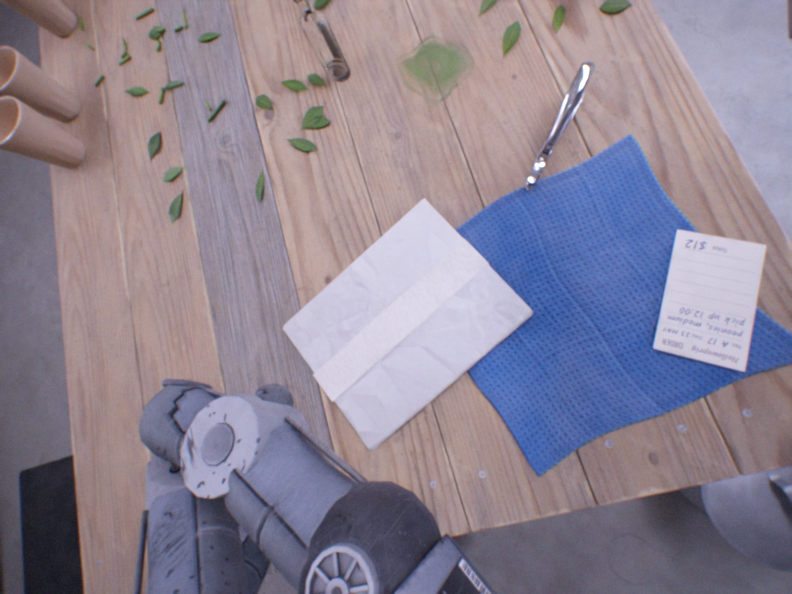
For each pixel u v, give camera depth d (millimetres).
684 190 387
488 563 1165
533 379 392
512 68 455
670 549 1061
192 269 522
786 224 1119
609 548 1095
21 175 1987
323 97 516
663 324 368
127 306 539
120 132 600
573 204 411
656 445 358
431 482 401
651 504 1088
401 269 433
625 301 383
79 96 638
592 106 424
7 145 519
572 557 1114
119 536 482
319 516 87
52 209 1888
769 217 365
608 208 401
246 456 97
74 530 1537
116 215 573
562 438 376
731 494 798
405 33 500
